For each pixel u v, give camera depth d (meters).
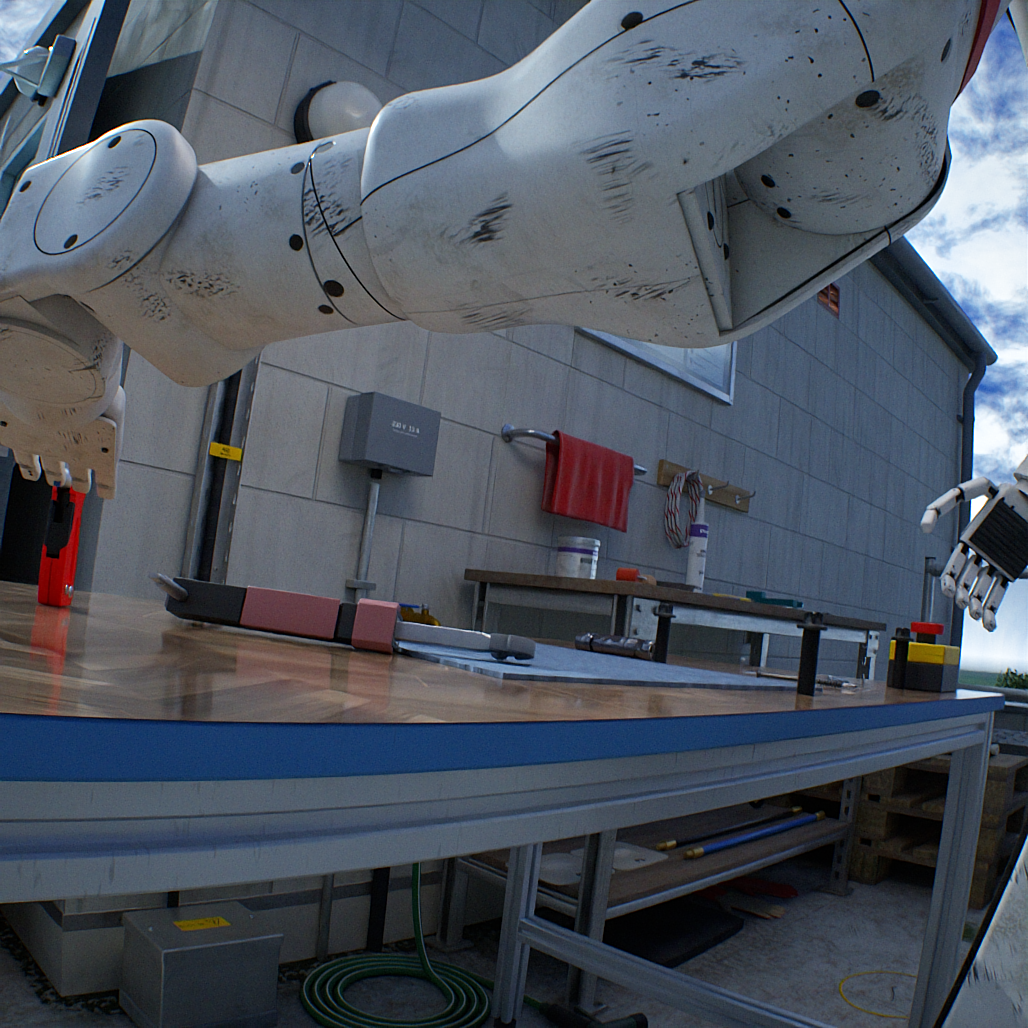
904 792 2.612
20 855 0.222
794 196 0.299
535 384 2.070
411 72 1.771
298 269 0.307
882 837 2.502
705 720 0.466
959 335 4.519
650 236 0.256
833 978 1.743
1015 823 2.592
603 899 1.551
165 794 0.256
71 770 0.225
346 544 1.682
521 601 1.776
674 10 0.234
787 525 3.039
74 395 0.399
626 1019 1.427
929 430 4.257
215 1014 1.224
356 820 0.321
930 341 4.293
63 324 0.353
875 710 0.656
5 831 0.226
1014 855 0.410
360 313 0.322
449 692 0.439
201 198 0.317
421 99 0.287
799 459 3.107
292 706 0.316
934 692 0.928
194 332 0.350
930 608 3.568
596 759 0.399
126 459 1.354
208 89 1.429
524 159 0.255
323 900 1.614
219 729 0.260
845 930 2.073
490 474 1.965
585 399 2.207
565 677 0.593
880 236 0.309
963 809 0.980
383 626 0.652
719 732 0.477
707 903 2.253
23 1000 1.193
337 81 1.633
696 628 2.603
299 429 1.600
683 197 0.242
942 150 0.290
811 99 0.222
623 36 0.239
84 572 1.344
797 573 3.105
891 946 1.955
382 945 1.703
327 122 1.516
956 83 0.285
